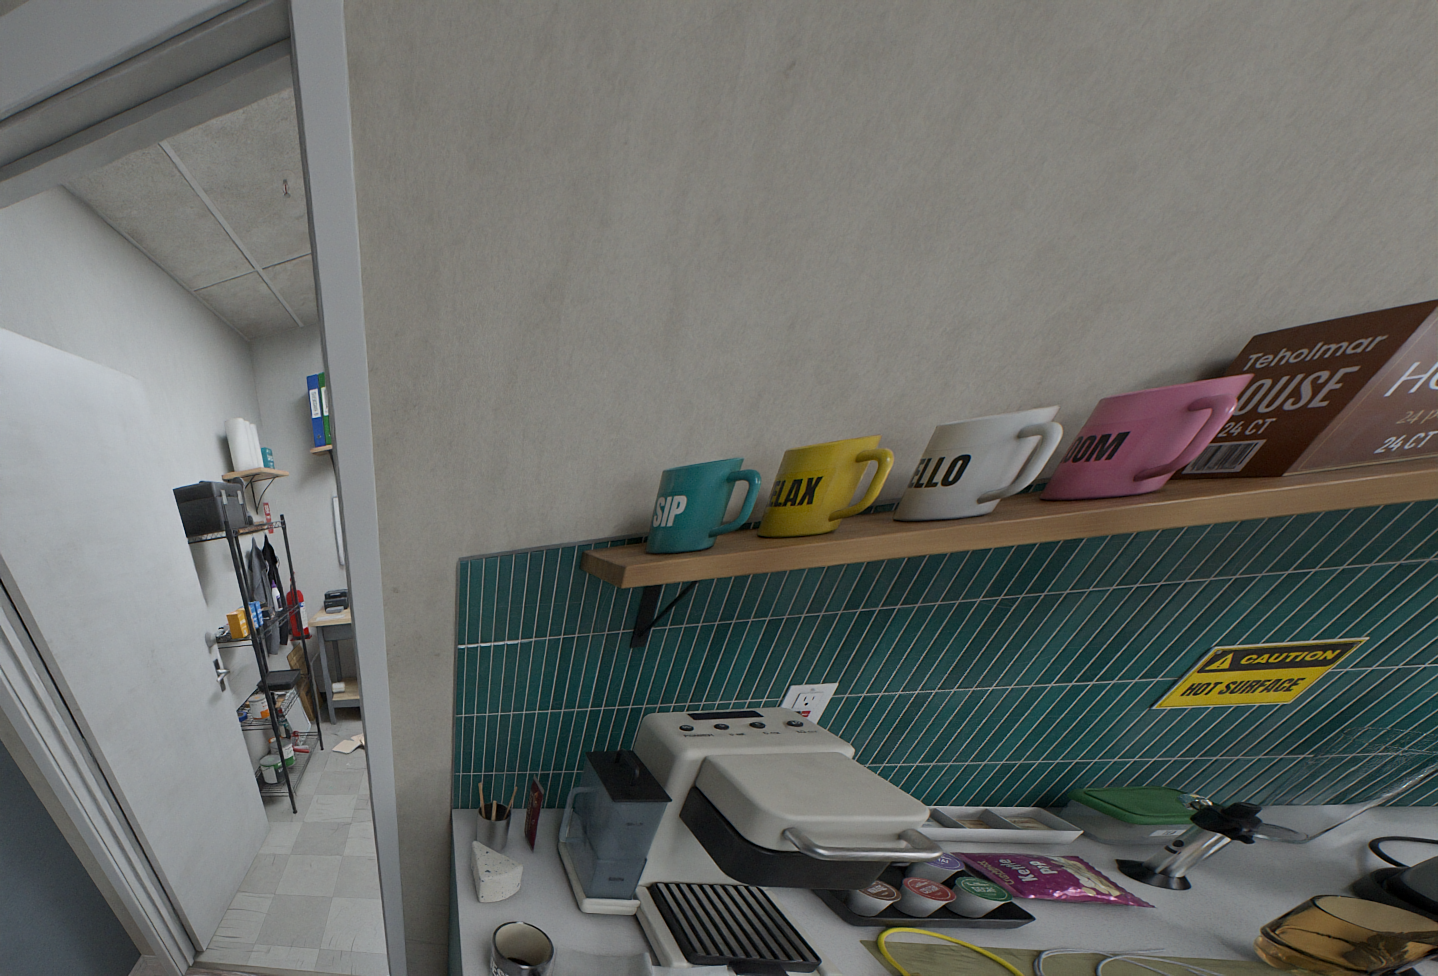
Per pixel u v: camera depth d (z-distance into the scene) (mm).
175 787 1691
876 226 485
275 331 2766
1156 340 494
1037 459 440
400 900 1277
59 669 1181
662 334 560
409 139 508
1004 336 512
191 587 1774
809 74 441
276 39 510
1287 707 661
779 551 515
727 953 598
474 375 614
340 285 578
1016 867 679
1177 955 570
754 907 651
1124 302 484
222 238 1806
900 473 593
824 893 701
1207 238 453
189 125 598
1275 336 453
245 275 2102
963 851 750
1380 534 547
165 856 1638
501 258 548
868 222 484
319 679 4176
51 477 1145
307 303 2475
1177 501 436
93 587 1286
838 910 680
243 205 1642
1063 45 410
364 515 726
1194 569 595
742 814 509
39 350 1106
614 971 652
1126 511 446
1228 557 582
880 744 799
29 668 1125
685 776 603
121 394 1382
